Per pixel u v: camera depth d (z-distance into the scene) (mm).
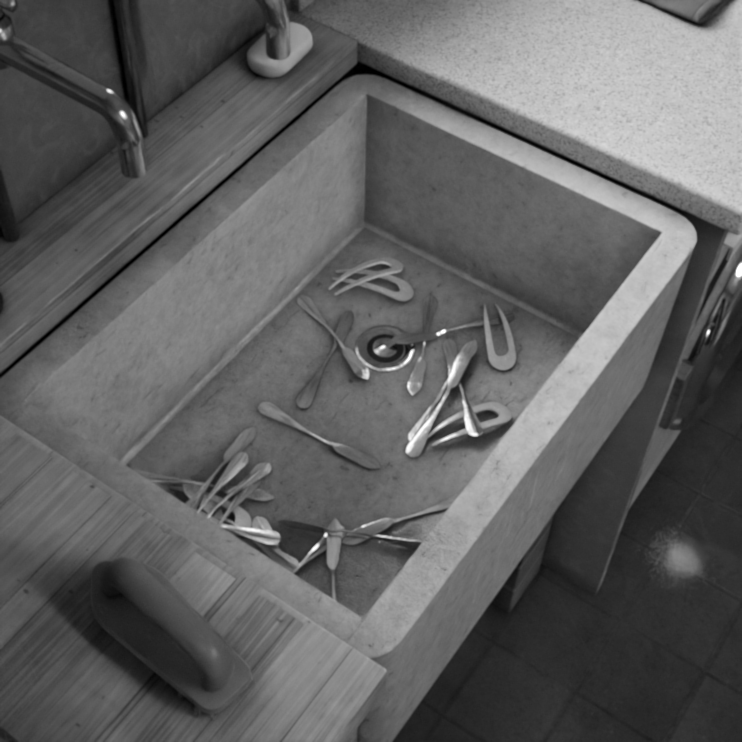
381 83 1493
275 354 1497
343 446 1406
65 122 1266
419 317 1541
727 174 1354
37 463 1087
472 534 1097
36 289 1219
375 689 967
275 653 980
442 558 1081
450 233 1555
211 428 1425
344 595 1294
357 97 1475
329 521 1350
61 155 1286
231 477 1366
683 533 2110
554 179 1394
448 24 1512
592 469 1804
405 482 1385
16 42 1017
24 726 938
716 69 1471
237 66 1449
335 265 1593
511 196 1448
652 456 2026
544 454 1175
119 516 1057
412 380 1472
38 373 1198
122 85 1317
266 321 1528
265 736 938
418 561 1078
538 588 2035
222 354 1479
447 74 1450
